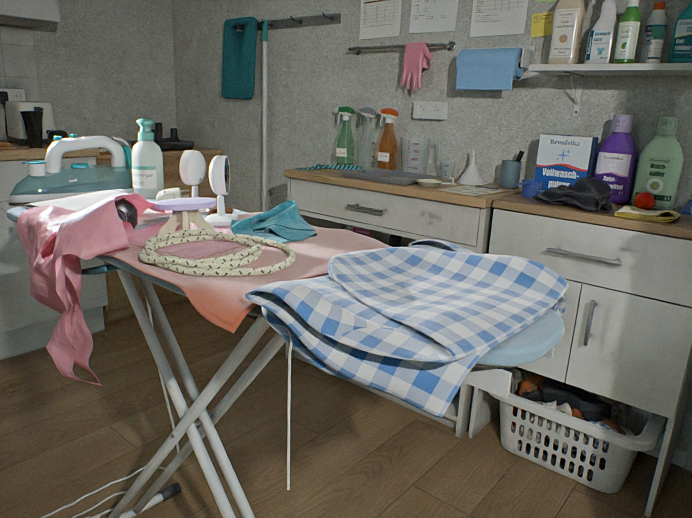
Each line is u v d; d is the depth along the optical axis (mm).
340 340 510
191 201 870
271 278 686
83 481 1588
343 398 2113
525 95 1881
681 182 1619
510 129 1939
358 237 921
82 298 2464
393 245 2245
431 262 717
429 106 2091
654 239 1373
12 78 2552
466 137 2058
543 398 1722
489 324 532
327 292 593
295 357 2441
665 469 1593
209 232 847
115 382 2160
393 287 639
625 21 1490
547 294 639
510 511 1538
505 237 1641
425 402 478
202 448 1027
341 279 609
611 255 1449
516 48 1776
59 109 2755
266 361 940
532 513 1532
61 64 2716
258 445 1798
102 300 2543
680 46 1460
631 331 1451
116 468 1653
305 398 2103
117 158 1287
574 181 1708
